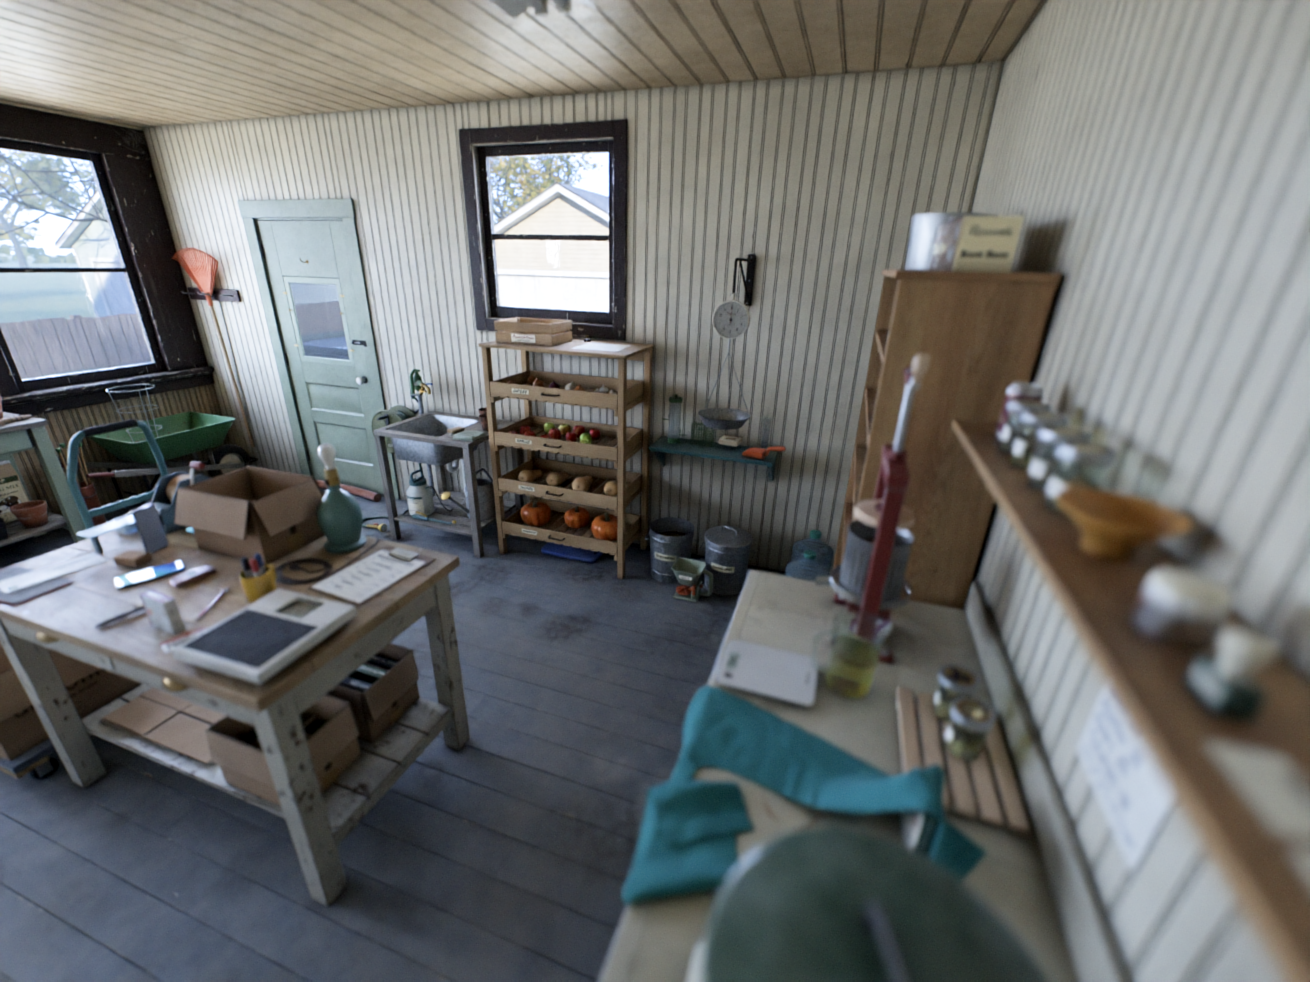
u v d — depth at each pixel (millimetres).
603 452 3140
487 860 1799
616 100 2908
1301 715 467
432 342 3833
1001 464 1062
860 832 618
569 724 2336
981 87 2409
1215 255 747
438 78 2759
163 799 1972
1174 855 647
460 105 3190
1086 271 1163
